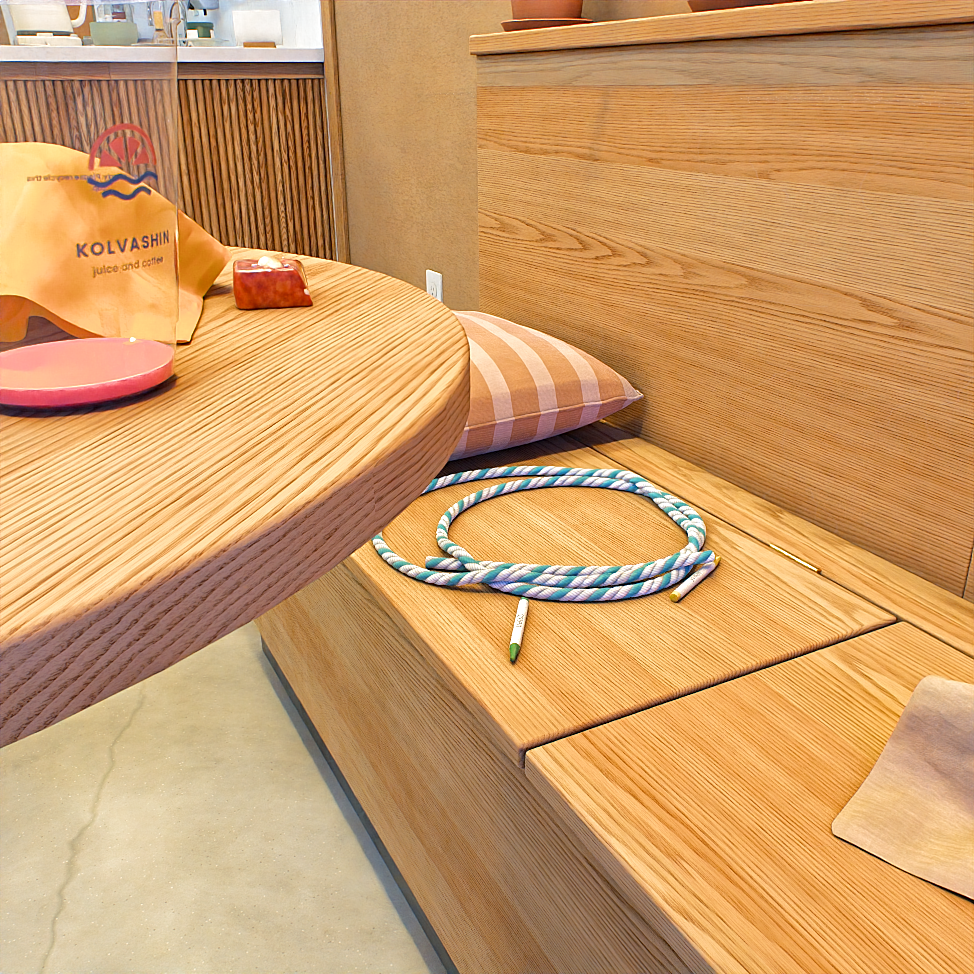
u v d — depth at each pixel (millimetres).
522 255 1380
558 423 1137
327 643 1102
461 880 840
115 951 1019
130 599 195
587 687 707
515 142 1339
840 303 883
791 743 645
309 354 360
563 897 658
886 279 833
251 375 334
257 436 276
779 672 722
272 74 2321
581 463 1124
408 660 857
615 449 1165
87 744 1341
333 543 246
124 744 1340
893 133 800
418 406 300
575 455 1148
